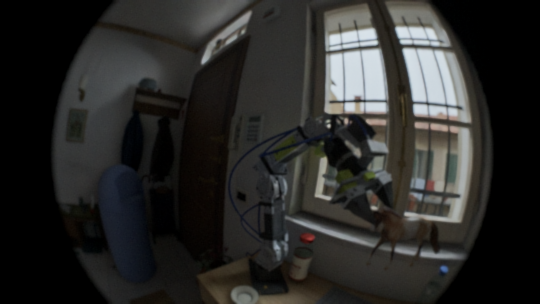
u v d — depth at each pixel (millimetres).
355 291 376
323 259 502
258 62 836
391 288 298
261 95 791
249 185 799
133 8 658
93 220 723
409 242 344
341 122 409
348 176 279
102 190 627
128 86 1202
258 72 826
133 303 390
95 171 977
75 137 719
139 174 1462
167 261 1153
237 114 916
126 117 1263
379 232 460
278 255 436
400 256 298
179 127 1767
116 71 1016
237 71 950
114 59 939
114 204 669
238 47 989
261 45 837
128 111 1271
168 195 1548
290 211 638
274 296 382
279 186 473
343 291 386
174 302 619
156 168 1532
